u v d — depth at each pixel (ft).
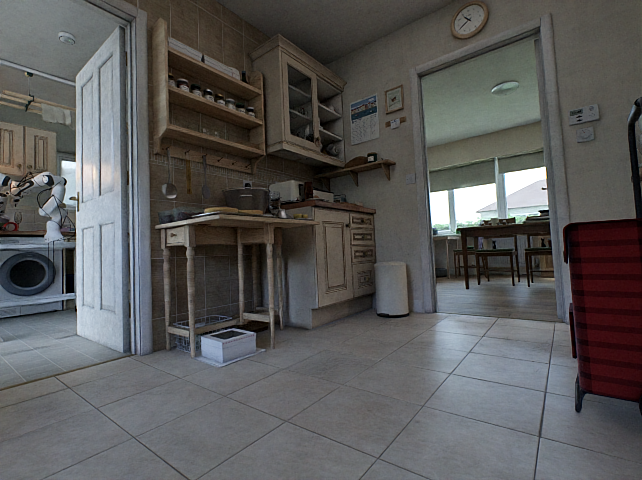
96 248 7.047
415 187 8.843
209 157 7.348
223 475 2.608
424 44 8.739
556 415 3.266
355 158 9.896
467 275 12.692
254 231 6.350
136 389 4.411
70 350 6.508
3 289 10.667
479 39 7.883
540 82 7.435
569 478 2.394
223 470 2.668
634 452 2.645
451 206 19.875
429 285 8.528
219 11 7.940
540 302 9.297
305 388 4.199
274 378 4.582
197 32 7.400
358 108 9.998
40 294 11.409
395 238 9.190
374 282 9.330
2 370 5.450
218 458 2.829
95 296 7.046
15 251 10.967
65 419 3.661
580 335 3.200
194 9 7.379
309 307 7.336
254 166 8.268
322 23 8.851
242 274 6.605
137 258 6.059
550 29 6.951
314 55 10.287
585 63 6.620
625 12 6.250
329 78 9.719
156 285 6.271
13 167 11.714
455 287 13.426
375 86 9.656
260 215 5.861
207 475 2.616
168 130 6.234
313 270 7.277
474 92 13.298
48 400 4.178
